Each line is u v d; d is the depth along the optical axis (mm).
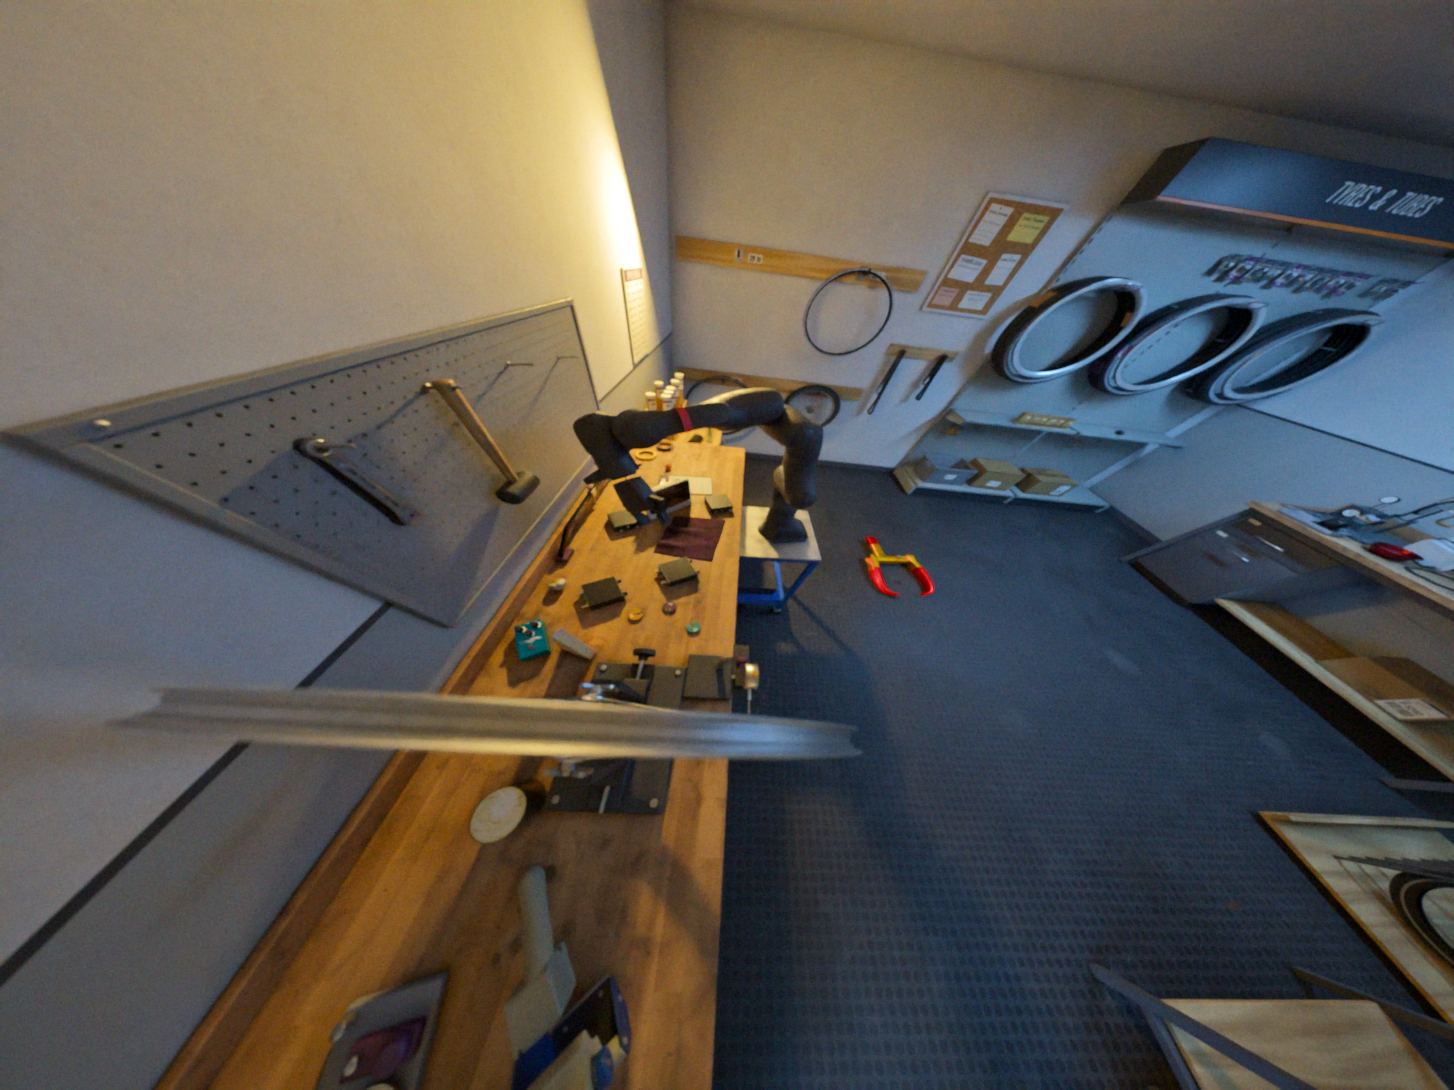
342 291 393
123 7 239
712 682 753
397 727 140
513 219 648
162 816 316
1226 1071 808
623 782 576
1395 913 1143
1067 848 1215
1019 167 1543
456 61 487
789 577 2095
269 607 371
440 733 139
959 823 1236
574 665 767
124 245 253
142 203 258
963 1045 877
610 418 680
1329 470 2072
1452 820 1430
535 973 401
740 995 899
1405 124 1326
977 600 2120
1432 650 1705
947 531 2667
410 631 559
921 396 2532
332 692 143
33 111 215
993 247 1783
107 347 252
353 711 144
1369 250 1715
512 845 536
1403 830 1342
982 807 1282
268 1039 393
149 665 295
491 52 542
